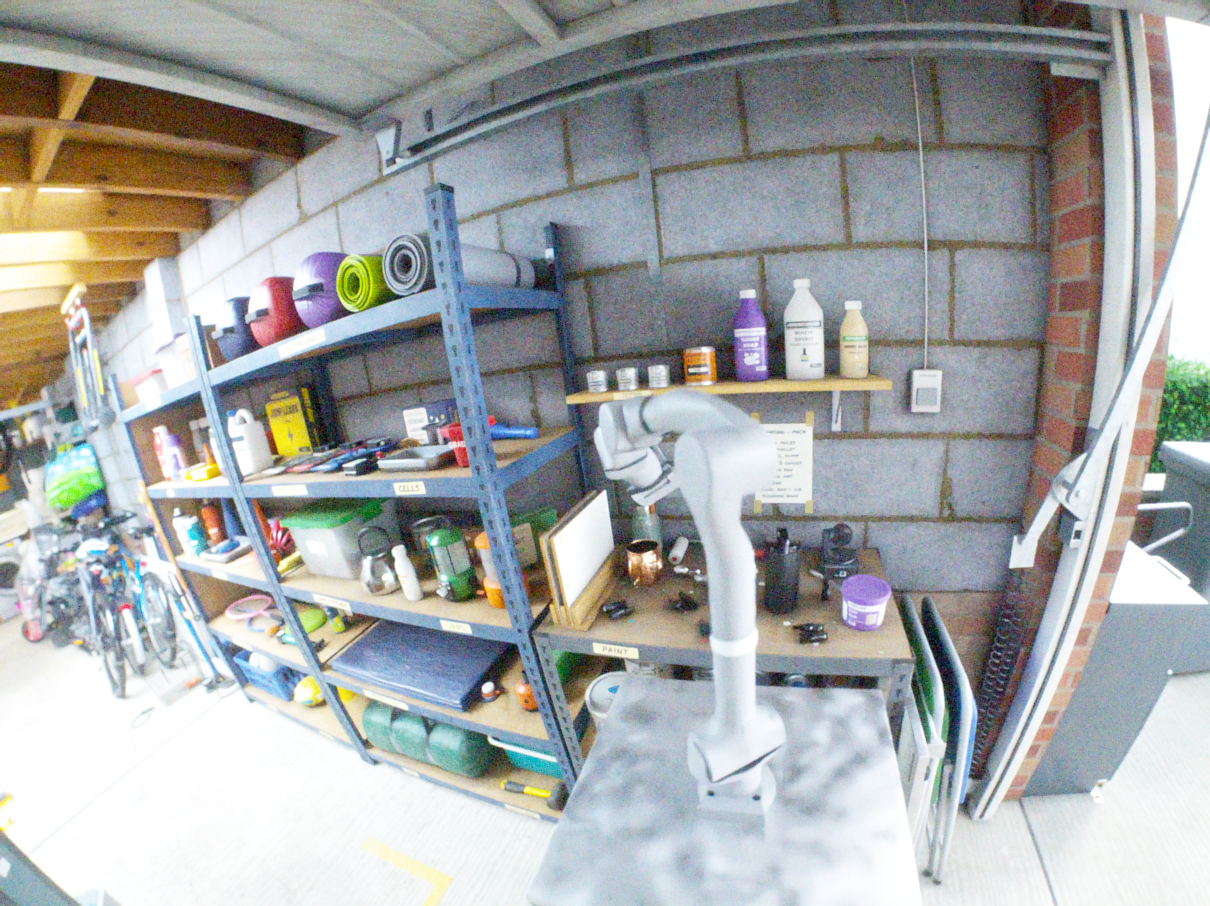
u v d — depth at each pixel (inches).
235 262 53.80
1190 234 18.88
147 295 63.78
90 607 70.43
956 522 41.98
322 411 57.09
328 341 32.38
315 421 57.54
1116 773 43.73
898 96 29.49
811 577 41.46
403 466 36.72
